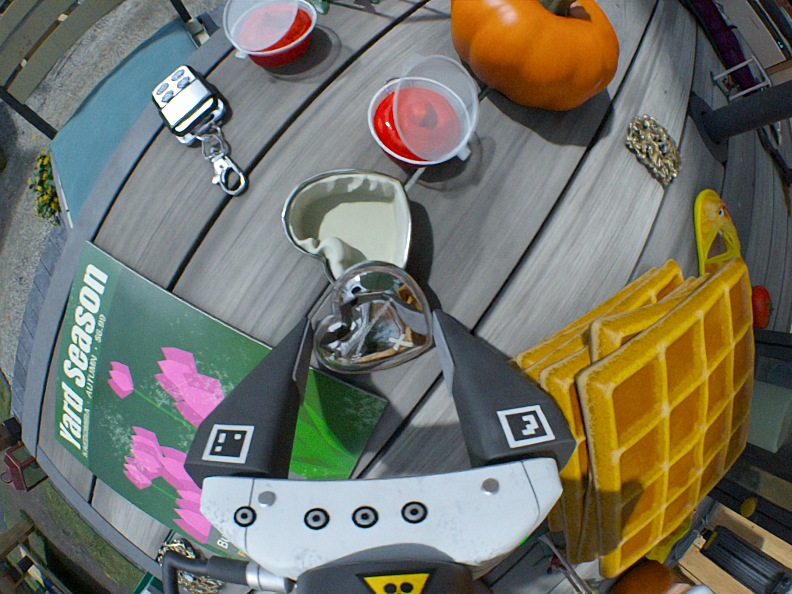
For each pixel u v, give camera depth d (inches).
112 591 34.99
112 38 30.72
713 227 8.62
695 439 5.05
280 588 2.90
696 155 9.46
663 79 9.20
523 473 3.70
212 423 4.77
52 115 30.33
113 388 7.66
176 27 15.78
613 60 5.85
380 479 3.80
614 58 5.83
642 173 9.15
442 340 6.96
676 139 9.32
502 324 8.85
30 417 7.36
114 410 7.69
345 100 8.16
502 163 8.63
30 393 7.35
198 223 7.95
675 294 6.52
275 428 4.86
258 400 5.31
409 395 8.69
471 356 6.26
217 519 3.19
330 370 8.47
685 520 8.70
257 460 4.24
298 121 8.08
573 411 6.17
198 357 7.92
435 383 9.07
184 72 7.14
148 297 7.70
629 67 9.34
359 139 8.26
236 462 4.15
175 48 15.60
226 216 8.04
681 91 9.34
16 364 31.97
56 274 7.42
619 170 9.04
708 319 5.19
